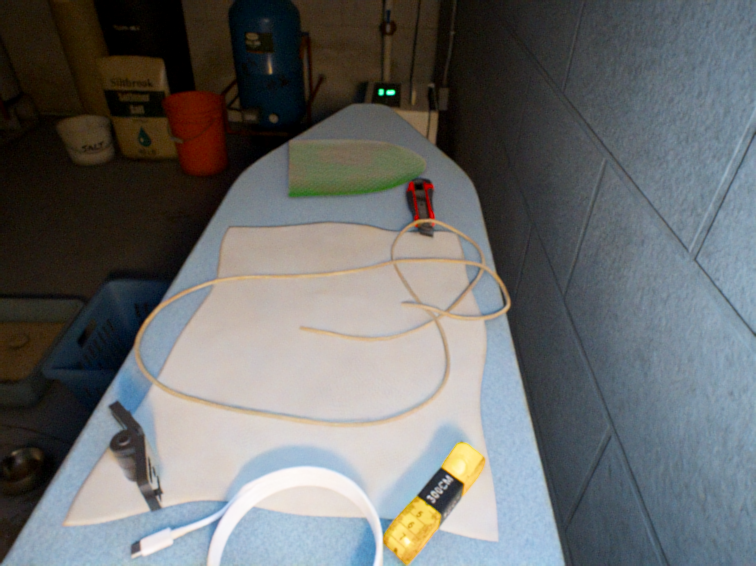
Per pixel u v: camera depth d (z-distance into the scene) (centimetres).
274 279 58.9
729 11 35.9
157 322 52.6
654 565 42.4
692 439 38.0
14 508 127.0
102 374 128.4
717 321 35.7
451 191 77.7
